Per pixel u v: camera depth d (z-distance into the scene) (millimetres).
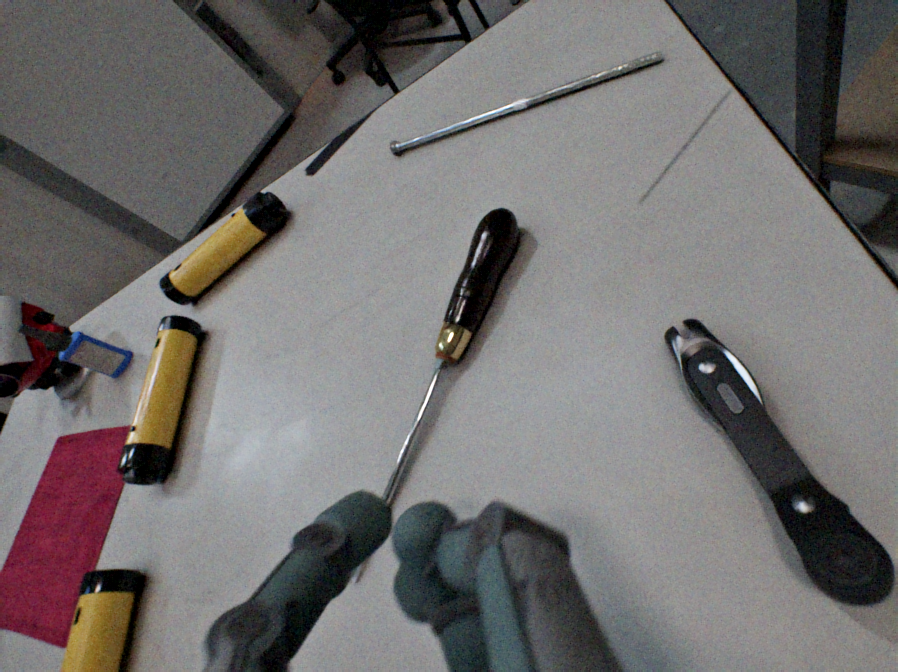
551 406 284
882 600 165
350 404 371
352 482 339
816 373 222
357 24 1466
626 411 260
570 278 313
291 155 2321
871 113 771
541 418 284
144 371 573
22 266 2179
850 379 214
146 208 2233
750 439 209
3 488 649
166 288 550
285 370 431
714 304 259
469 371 325
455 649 132
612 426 260
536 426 283
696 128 310
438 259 386
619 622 222
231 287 546
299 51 2433
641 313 278
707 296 262
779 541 204
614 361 275
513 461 282
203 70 2120
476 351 329
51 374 623
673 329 249
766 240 258
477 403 311
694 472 231
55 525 531
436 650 261
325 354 411
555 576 91
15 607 505
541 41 432
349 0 1340
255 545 363
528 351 307
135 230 2344
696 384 232
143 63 1991
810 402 219
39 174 2046
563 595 86
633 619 220
